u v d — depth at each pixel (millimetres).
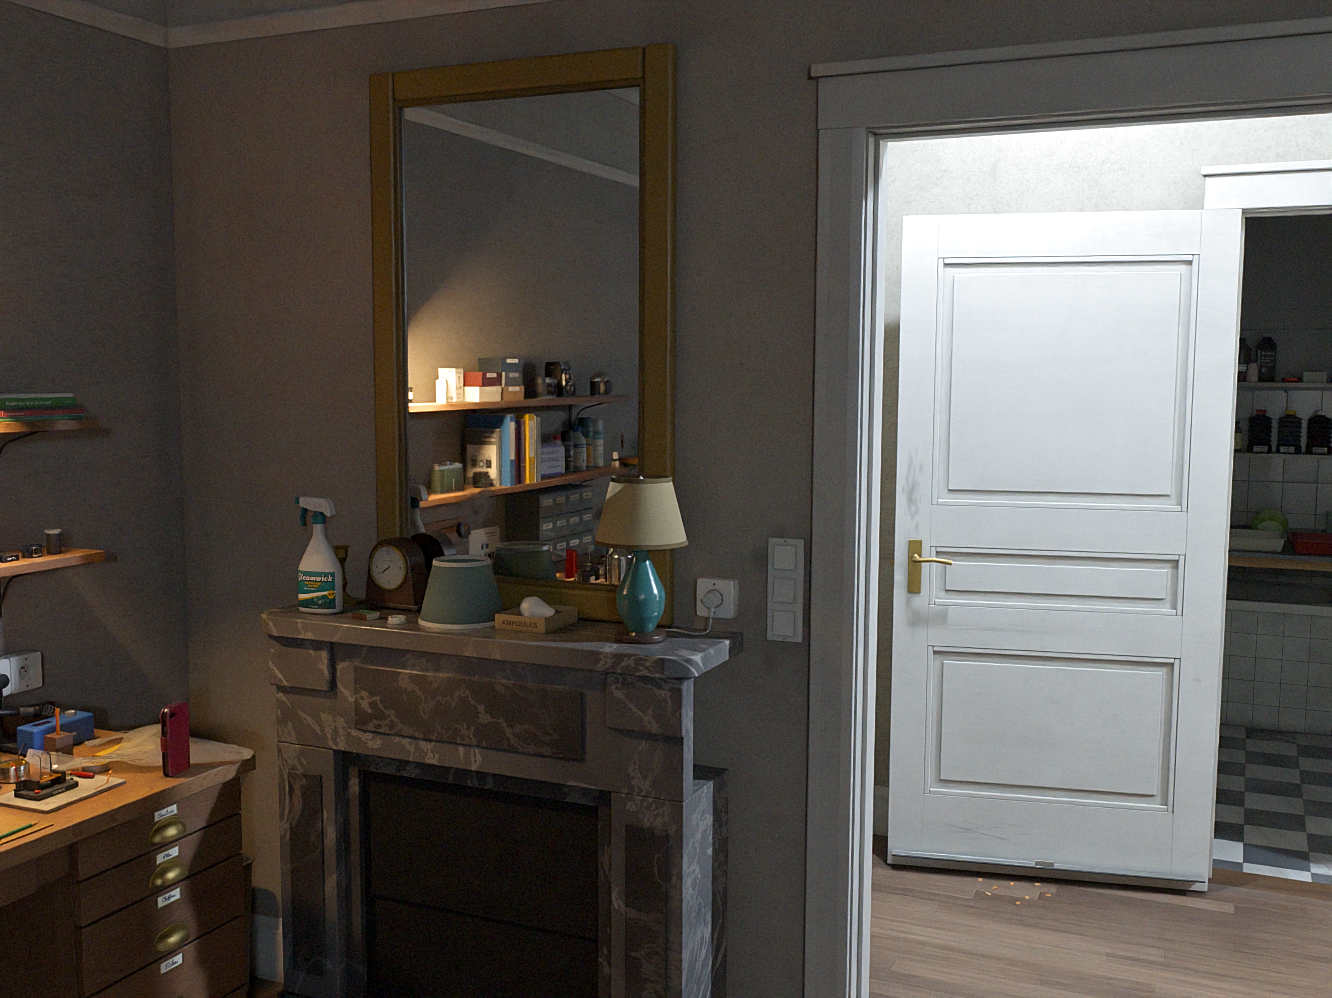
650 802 2705
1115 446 4027
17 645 3030
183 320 3420
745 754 2887
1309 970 3579
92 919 2510
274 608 3387
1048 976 3537
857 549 2738
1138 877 4138
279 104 3230
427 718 2905
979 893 4093
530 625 2841
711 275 2813
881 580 4527
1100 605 4092
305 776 3062
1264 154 3923
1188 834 4090
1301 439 6431
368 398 3206
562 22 2899
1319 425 6266
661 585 2757
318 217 3215
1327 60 2291
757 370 2791
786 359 2763
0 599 2976
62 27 3061
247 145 3282
